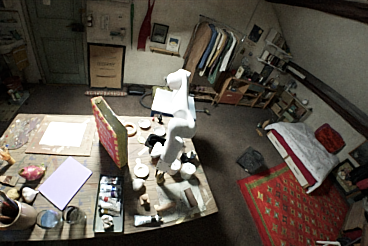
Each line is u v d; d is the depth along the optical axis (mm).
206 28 1724
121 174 653
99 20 1548
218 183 1589
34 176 430
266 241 1126
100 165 645
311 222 1387
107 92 2109
